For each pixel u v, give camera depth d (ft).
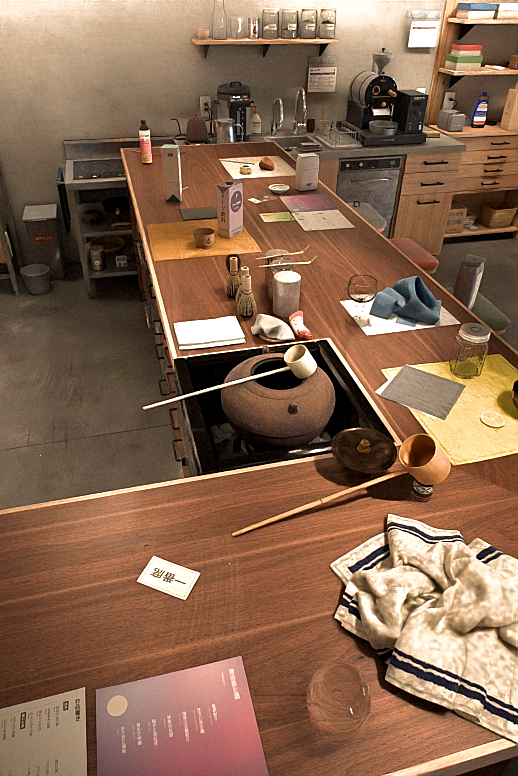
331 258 6.572
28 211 12.342
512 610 2.750
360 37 12.383
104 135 12.236
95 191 12.863
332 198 8.331
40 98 11.537
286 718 2.508
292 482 3.671
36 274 12.589
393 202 12.845
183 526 3.367
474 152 13.630
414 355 4.920
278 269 5.442
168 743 2.418
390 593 2.788
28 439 8.580
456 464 3.825
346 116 13.301
